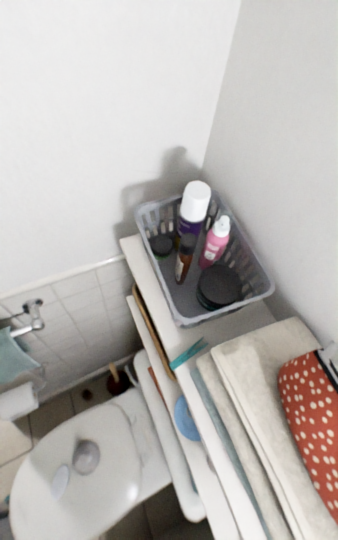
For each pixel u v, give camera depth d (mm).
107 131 448
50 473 1218
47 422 1668
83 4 327
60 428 1289
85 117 418
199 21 386
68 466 1230
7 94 362
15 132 399
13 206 492
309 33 320
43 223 549
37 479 1209
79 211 560
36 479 1208
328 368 311
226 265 560
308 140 353
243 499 410
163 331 504
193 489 937
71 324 987
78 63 365
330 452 304
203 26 393
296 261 434
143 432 1340
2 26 316
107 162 493
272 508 340
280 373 360
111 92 406
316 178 358
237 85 436
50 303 809
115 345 1420
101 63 374
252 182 467
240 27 402
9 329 722
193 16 379
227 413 380
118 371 1755
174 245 578
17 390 1120
